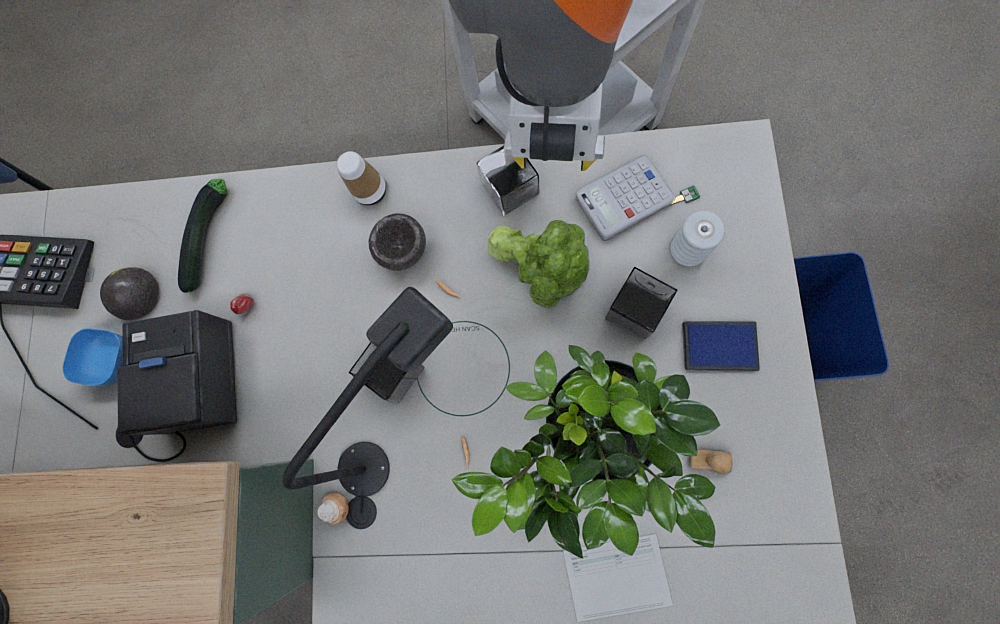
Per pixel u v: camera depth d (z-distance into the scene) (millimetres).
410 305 551
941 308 1556
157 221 1042
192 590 644
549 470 614
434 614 853
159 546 658
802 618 798
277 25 1992
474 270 954
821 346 1497
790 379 863
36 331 1025
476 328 934
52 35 2093
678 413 586
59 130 2006
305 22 1982
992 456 1471
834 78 1723
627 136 972
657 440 695
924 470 1482
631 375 779
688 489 597
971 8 1718
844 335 1387
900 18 1737
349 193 1009
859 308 1316
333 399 937
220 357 924
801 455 840
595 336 910
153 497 671
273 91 1939
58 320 1024
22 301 997
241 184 1038
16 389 1006
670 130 965
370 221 994
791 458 841
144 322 889
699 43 1796
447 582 860
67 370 960
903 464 1490
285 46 1971
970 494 1459
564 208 958
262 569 736
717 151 948
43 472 694
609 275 927
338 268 983
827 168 1669
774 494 834
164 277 1018
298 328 969
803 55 1749
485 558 861
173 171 1921
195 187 1048
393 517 889
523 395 708
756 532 826
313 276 985
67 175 1965
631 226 939
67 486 686
